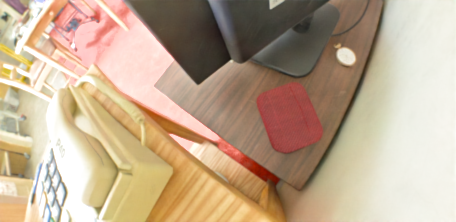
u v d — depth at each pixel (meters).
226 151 0.907
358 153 0.201
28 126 1.566
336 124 0.321
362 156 0.184
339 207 0.160
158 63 1.200
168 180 0.169
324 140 0.318
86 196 0.091
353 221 0.117
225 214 0.148
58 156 0.105
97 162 0.100
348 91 0.334
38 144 1.370
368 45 0.351
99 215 0.101
